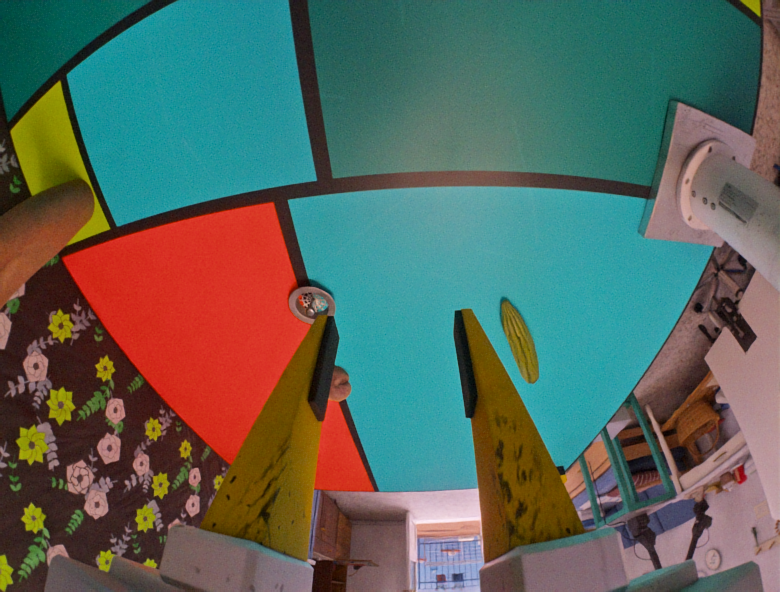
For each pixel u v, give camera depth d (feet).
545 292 1.333
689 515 5.190
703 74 0.570
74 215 0.835
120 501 1.434
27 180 0.799
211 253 1.209
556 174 0.969
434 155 0.956
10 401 0.778
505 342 1.556
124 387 1.691
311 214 1.107
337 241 1.186
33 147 0.699
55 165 0.803
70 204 0.787
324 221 1.127
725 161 0.659
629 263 1.199
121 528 1.362
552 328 1.485
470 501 10.973
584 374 1.748
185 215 1.079
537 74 0.740
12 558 0.465
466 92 0.806
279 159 0.958
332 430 2.208
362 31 0.678
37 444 0.907
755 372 2.120
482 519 0.209
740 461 3.438
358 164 0.981
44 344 1.055
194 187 1.001
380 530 12.820
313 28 0.662
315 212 1.102
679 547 5.539
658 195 0.911
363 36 0.690
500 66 0.737
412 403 1.936
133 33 0.541
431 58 0.737
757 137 2.009
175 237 1.144
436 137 0.914
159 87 0.715
